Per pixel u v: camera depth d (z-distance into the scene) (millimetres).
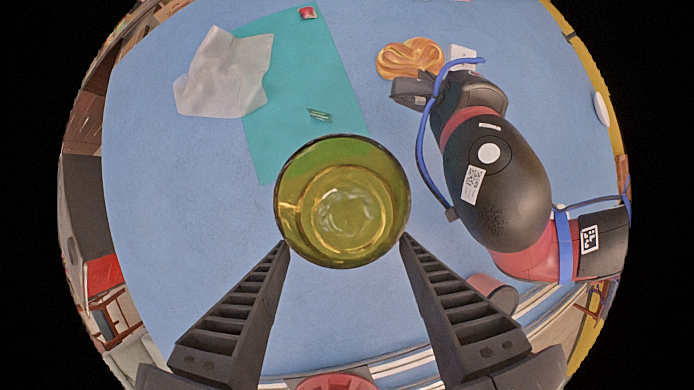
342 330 522
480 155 176
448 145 217
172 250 517
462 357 64
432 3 488
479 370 57
